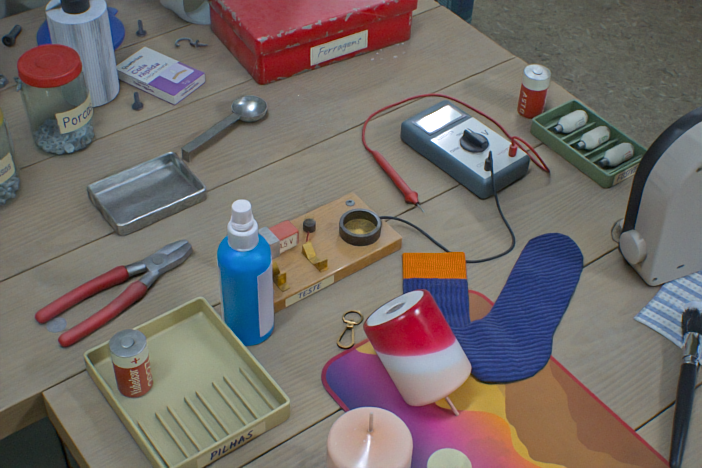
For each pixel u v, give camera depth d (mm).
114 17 1384
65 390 964
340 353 1003
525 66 1365
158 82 1287
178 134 1240
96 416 944
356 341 1018
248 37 1277
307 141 1238
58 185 1168
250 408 944
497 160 1177
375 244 1091
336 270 1062
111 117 1259
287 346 1010
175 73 1302
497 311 1044
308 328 1028
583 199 1179
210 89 1307
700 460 931
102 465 907
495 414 957
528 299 1060
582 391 979
